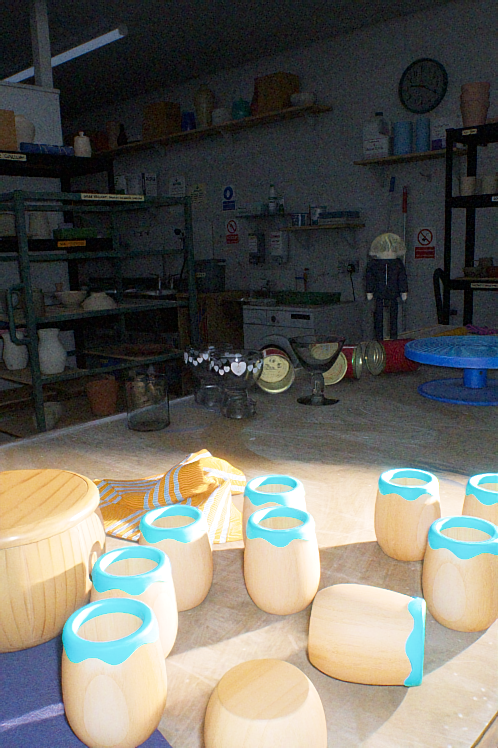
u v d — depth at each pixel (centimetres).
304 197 452.4
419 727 42.8
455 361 123.3
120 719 39.8
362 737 42.2
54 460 102.0
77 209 300.1
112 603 44.3
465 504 64.5
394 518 64.4
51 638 52.6
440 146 365.2
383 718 43.8
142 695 40.3
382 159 381.2
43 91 337.4
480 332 203.5
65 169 347.0
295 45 431.6
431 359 126.8
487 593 51.6
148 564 53.0
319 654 45.8
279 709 33.7
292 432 112.7
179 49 430.8
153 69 476.5
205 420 122.6
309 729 33.6
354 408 127.5
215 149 503.0
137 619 44.2
